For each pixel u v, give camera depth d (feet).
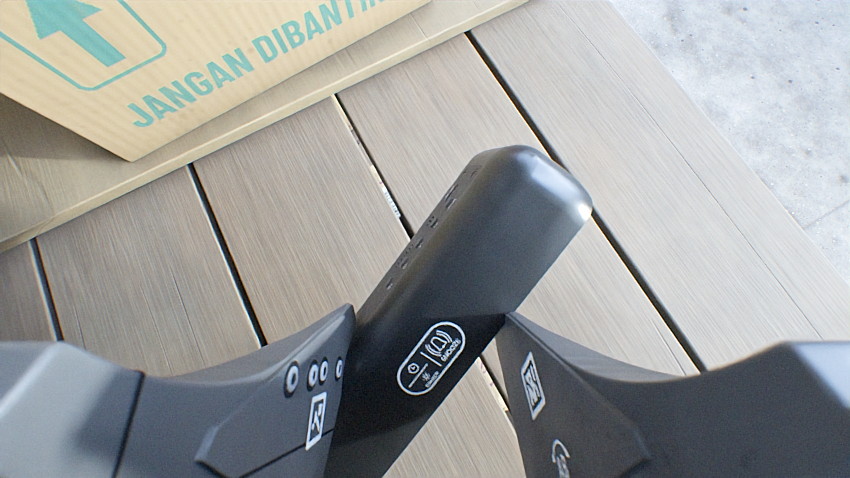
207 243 0.838
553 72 0.926
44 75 0.600
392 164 0.875
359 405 0.413
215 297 0.807
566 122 0.891
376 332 0.414
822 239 3.270
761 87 3.661
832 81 3.660
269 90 0.886
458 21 0.924
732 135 3.540
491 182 0.393
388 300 0.424
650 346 0.760
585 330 0.771
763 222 0.819
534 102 0.906
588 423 0.223
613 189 0.846
